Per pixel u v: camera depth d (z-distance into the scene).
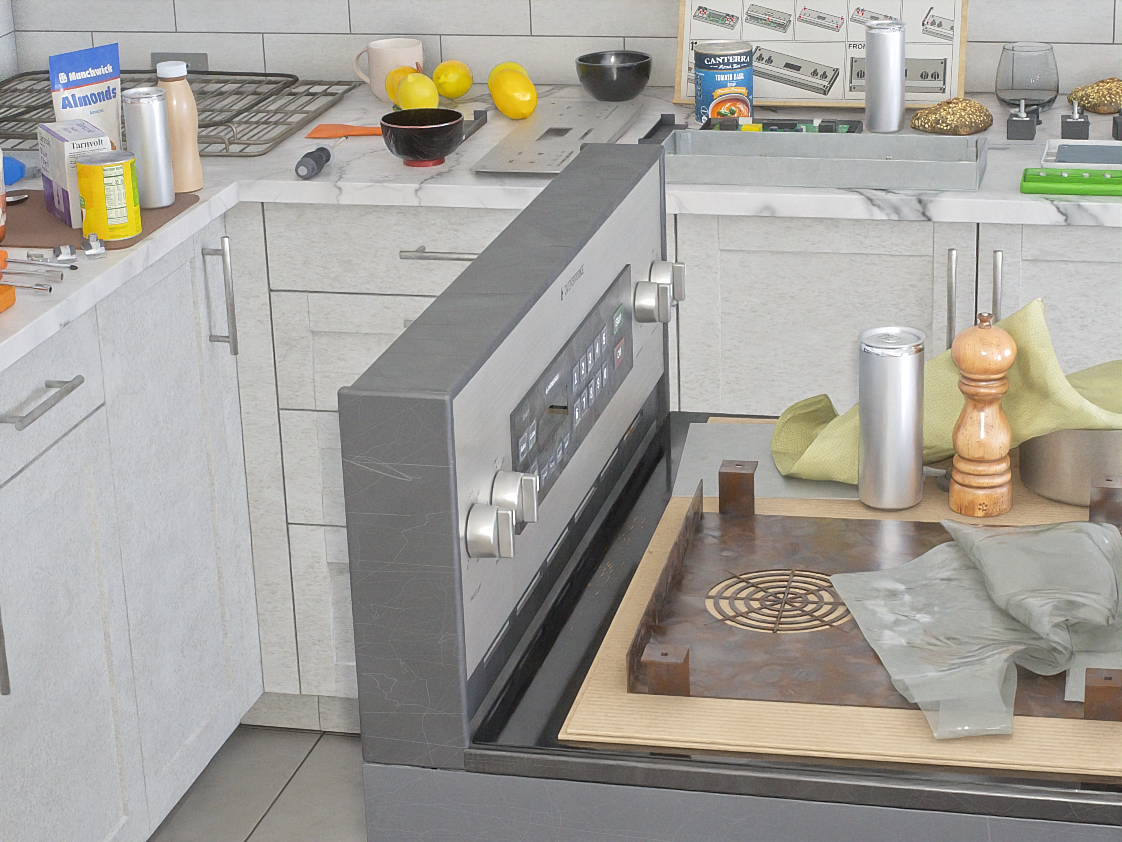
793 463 2.335
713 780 1.796
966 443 2.188
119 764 3.313
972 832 1.762
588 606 2.068
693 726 1.839
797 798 1.786
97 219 3.190
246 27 4.102
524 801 1.841
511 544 1.827
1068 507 2.219
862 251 3.361
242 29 4.105
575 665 1.961
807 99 3.766
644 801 1.816
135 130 3.299
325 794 3.715
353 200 3.464
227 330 3.605
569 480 2.127
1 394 2.911
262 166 3.565
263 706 3.919
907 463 2.207
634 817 1.823
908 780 1.767
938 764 1.783
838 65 3.757
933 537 2.160
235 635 3.692
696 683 1.904
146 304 3.335
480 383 1.837
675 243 3.427
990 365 2.155
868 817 1.777
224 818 3.654
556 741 1.839
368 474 1.780
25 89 4.110
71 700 3.162
